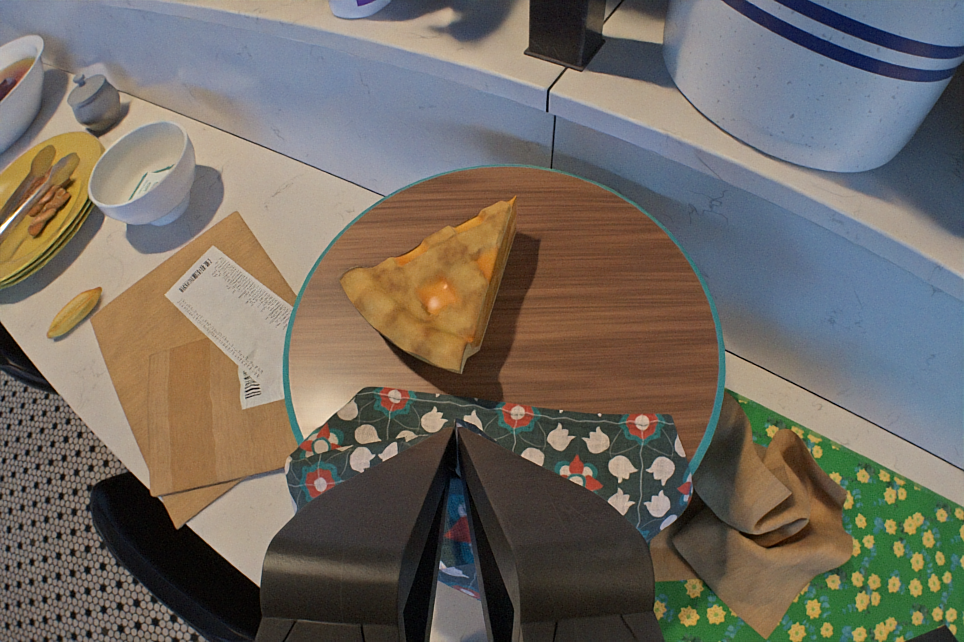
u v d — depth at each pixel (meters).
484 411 0.281
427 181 0.362
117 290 0.523
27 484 1.299
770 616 0.343
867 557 0.361
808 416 0.427
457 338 0.264
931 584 0.341
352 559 0.065
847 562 0.361
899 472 0.394
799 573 0.335
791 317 0.378
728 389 0.443
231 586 0.509
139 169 0.568
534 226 0.340
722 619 0.351
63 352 0.487
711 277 0.396
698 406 0.277
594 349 0.297
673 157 0.305
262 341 0.476
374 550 0.067
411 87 0.398
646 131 0.300
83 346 0.490
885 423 0.408
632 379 0.287
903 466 0.396
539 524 0.076
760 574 0.331
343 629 0.062
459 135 0.418
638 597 0.065
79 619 1.110
